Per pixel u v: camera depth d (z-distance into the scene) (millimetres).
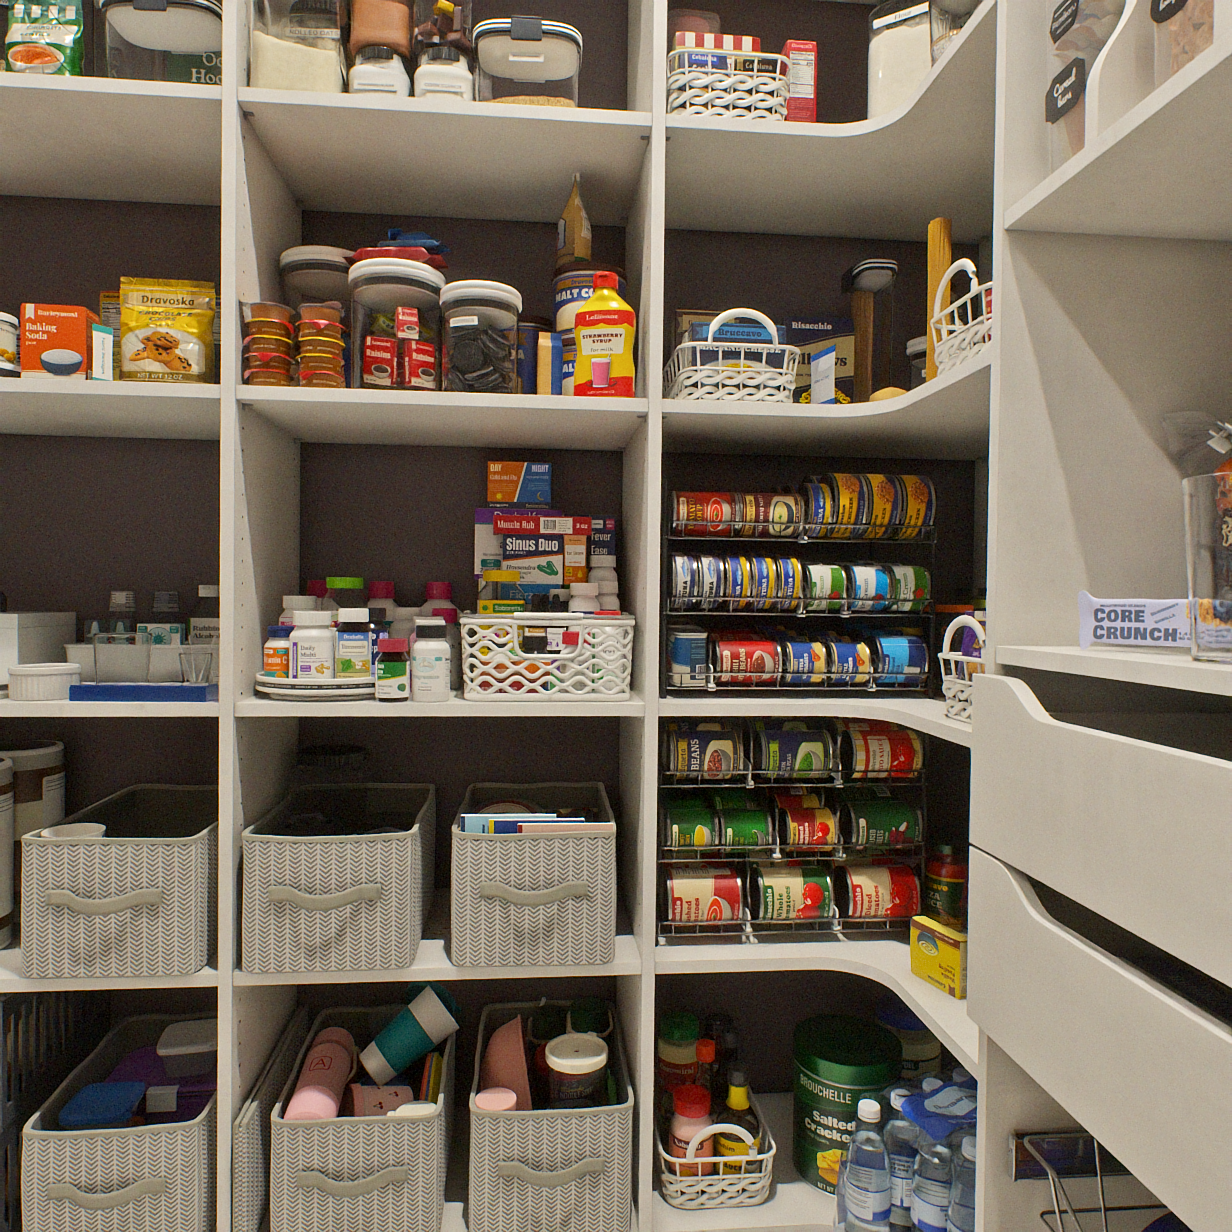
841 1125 1386
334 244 1585
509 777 1630
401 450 1602
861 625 1550
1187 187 878
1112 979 753
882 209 1548
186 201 1548
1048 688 996
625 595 1571
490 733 1626
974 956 984
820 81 1662
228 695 1237
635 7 1509
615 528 1550
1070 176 861
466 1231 1309
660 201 1281
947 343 1152
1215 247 1005
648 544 1288
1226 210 928
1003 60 982
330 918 1248
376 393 1253
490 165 1406
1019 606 991
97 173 1449
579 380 1313
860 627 1543
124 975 1224
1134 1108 724
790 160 1379
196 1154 1247
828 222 1604
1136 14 825
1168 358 1002
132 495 1560
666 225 1625
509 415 1328
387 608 1537
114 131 1316
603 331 1300
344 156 1383
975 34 1067
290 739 1540
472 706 1273
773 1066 1686
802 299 1666
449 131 1305
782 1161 1480
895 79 1376
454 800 1622
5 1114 1241
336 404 1266
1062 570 995
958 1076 1368
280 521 1464
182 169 1431
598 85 1624
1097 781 775
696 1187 1354
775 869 1396
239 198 1243
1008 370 985
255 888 1238
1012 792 911
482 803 1587
